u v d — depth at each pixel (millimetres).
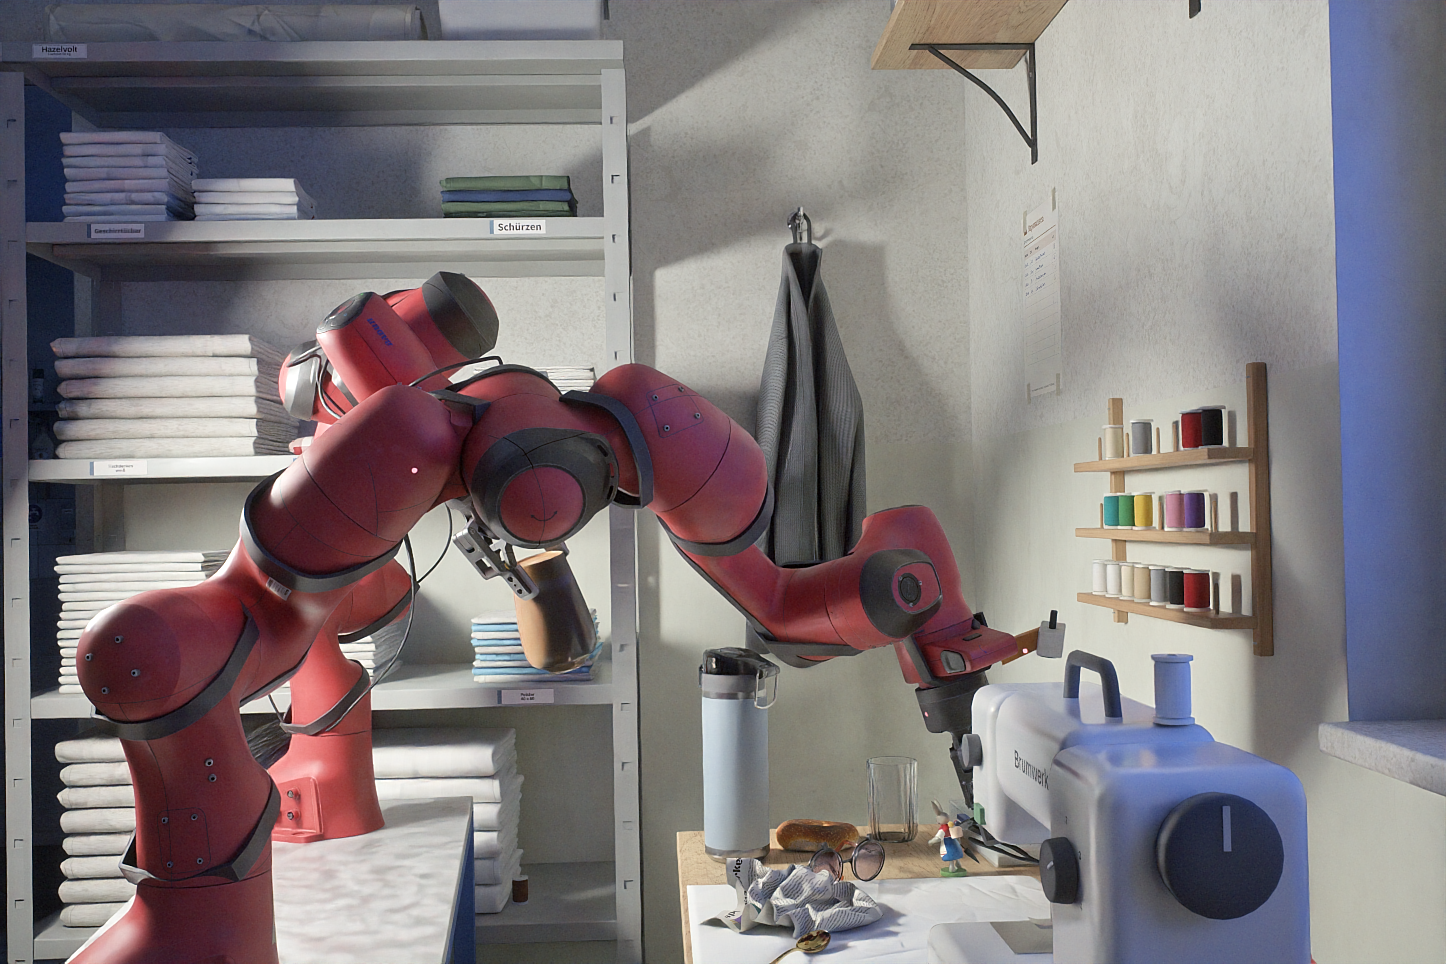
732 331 2685
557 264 2660
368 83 2436
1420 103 1263
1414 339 1258
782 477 2564
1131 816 804
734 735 1676
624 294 2269
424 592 2649
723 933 1405
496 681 2309
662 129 2687
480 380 1238
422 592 2648
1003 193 2429
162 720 1111
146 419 2295
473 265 2652
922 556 1391
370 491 1137
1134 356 1785
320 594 1168
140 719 1108
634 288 2678
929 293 2704
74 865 2268
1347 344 1255
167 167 2312
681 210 2685
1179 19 1613
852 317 2696
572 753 2656
